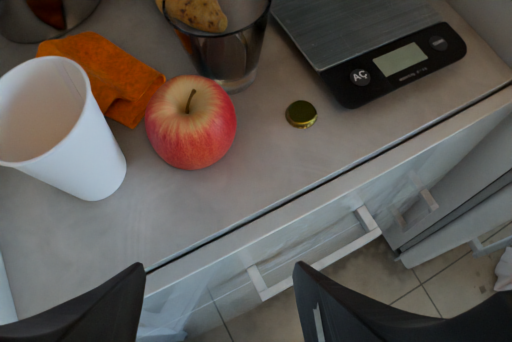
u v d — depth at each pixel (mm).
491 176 557
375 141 343
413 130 348
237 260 350
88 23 412
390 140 344
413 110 356
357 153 339
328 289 111
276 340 1060
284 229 334
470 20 399
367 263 1143
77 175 264
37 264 302
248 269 409
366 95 340
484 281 1109
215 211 319
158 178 332
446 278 1117
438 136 357
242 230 323
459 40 368
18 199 326
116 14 416
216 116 283
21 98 264
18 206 323
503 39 369
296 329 1071
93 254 305
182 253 315
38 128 290
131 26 407
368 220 429
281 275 640
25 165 217
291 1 390
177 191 327
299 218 328
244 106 360
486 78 372
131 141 348
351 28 373
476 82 370
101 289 104
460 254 1146
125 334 117
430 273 1125
